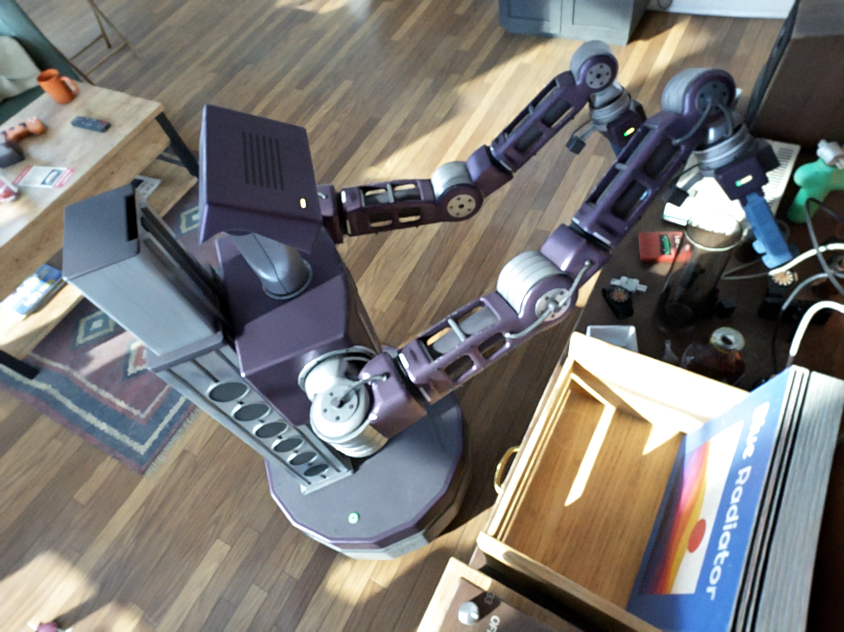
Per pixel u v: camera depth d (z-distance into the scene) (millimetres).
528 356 1696
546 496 896
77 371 1969
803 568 527
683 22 2477
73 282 634
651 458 901
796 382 623
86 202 696
